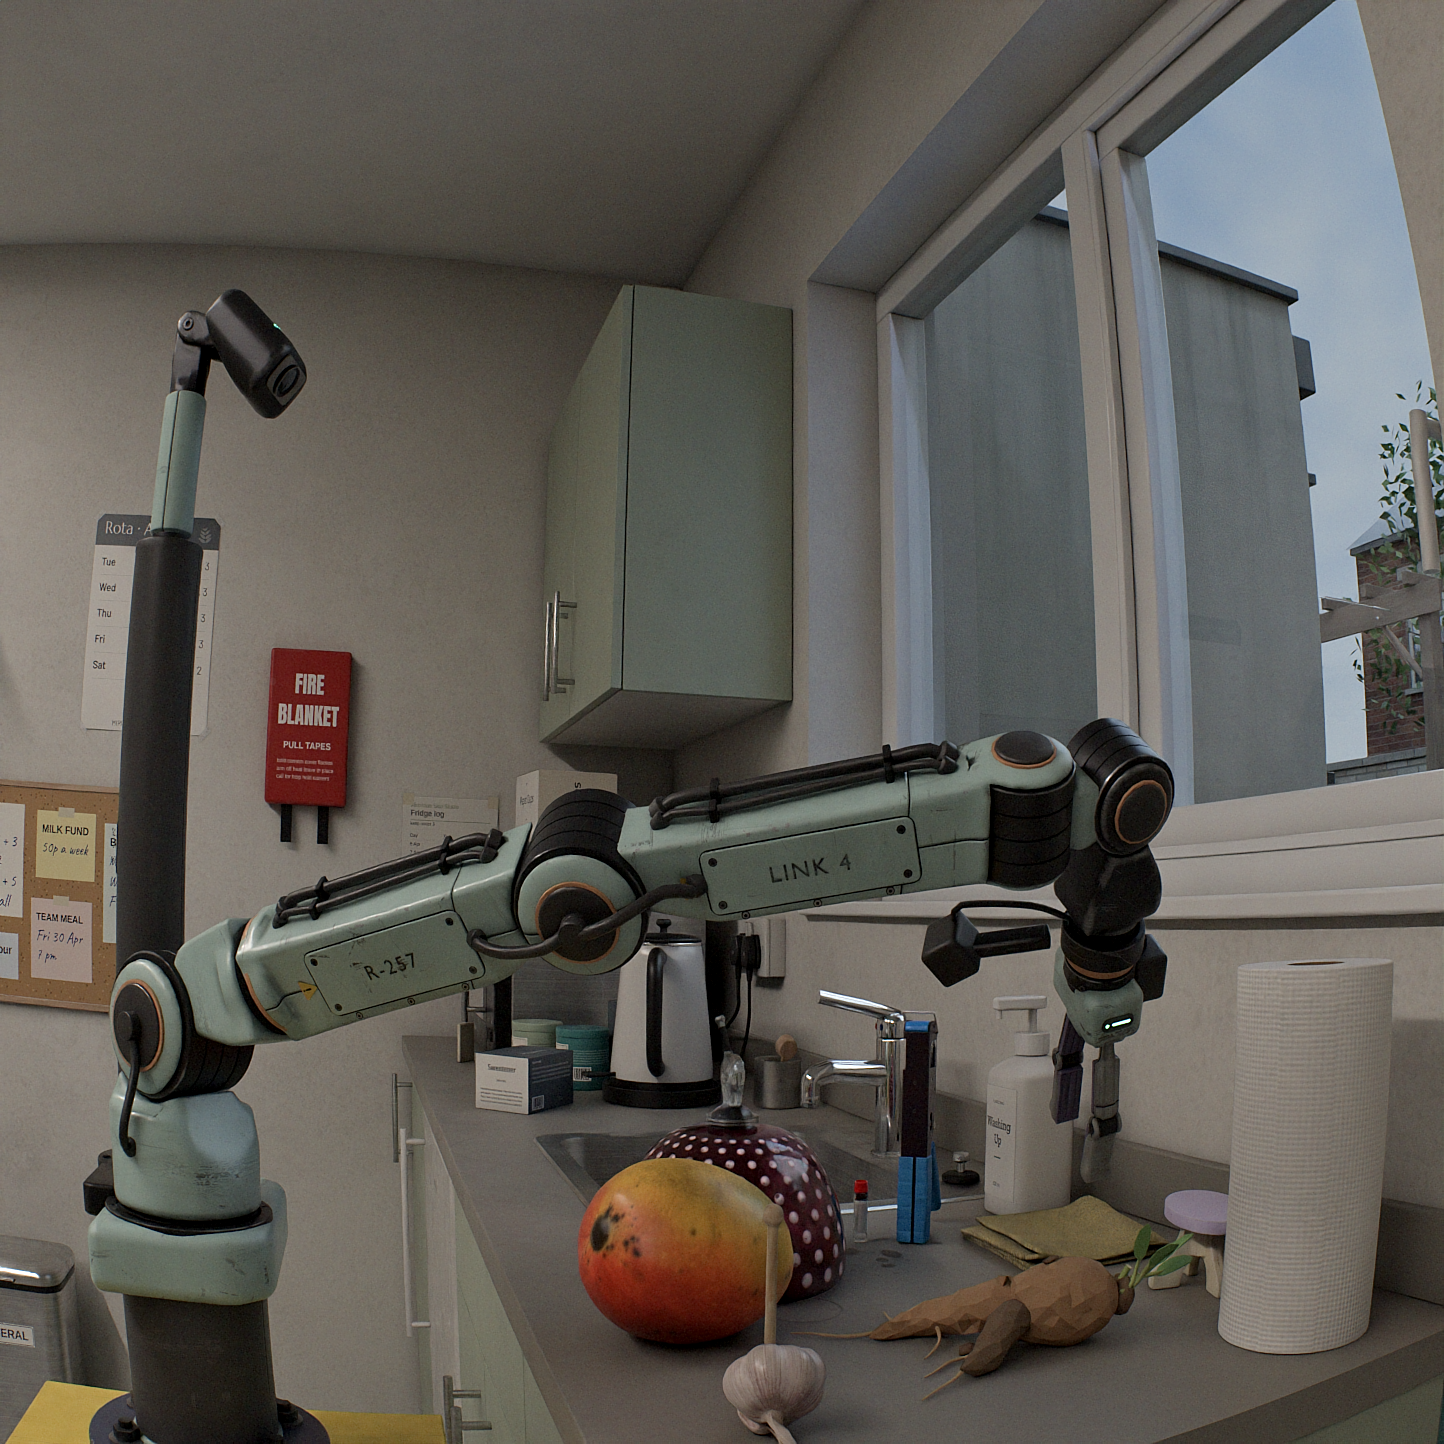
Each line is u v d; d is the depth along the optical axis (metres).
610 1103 1.781
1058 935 1.268
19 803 2.304
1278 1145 0.693
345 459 2.619
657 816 0.598
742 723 2.322
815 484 2.044
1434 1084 0.752
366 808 2.563
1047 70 1.450
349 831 2.547
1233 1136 0.741
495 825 2.643
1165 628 1.358
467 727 2.649
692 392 2.068
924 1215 1.021
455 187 2.427
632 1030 1.785
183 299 2.528
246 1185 0.670
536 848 0.596
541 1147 1.417
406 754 2.601
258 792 2.493
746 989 2.233
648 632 2.002
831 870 0.584
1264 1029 0.714
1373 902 0.814
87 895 2.337
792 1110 1.749
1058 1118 0.708
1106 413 1.431
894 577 2.012
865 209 1.840
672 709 2.179
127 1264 0.608
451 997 2.578
